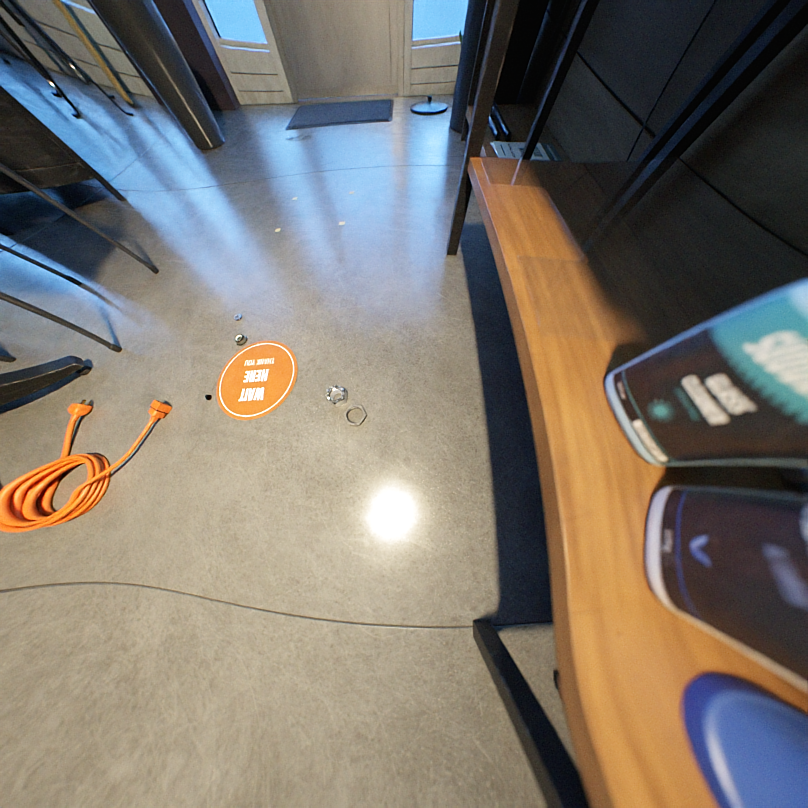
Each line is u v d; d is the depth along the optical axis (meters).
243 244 0.698
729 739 0.114
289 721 0.284
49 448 0.452
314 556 0.375
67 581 0.356
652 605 0.140
